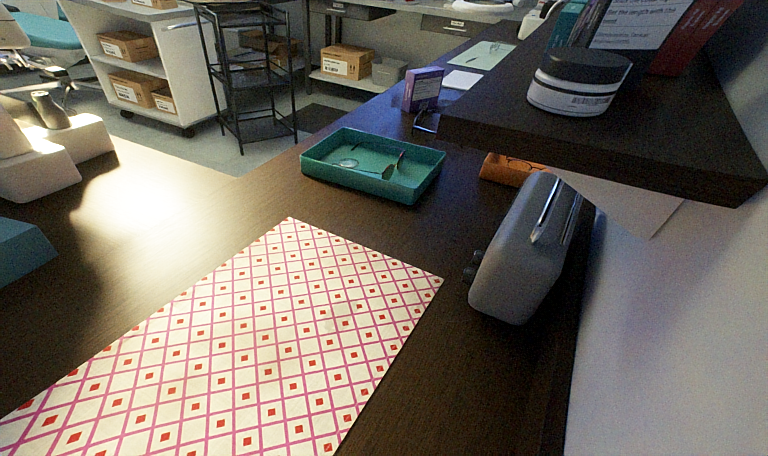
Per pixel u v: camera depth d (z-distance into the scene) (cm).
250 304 56.0
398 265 64.1
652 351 28.2
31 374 47.0
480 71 155.7
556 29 38.2
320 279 60.6
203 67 257.1
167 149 259.4
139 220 69.9
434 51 337.2
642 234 37.2
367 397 46.2
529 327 56.1
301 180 83.9
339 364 49.3
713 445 20.8
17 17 283.7
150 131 278.4
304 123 304.4
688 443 22.2
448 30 270.4
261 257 63.8
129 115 291.1
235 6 261.3
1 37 63.7
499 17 251.7
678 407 23.5
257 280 59.7
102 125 83.6
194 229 68.8
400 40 344.4
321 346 51.2
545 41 52.8
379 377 48.3
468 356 51.6
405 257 66.1
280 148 270.9
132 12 215.7
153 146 261.4
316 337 52.2
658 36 34.0
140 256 62.8
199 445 41.2
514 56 45.7
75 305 54.6
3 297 55.4
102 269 60.1
